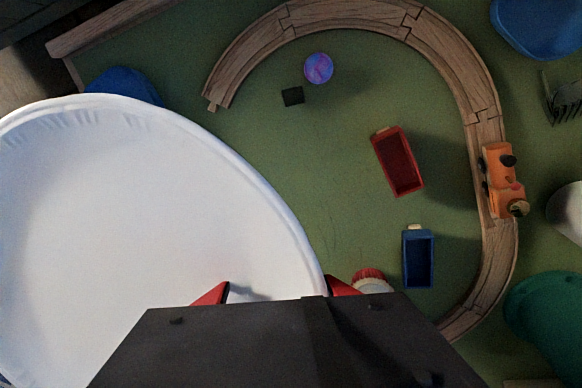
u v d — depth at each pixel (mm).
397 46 390
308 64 384
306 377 109
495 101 384
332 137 441
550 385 508
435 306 507
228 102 436
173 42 431
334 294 207
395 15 369
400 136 395
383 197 459
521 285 462
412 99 408
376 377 107
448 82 385
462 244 464
